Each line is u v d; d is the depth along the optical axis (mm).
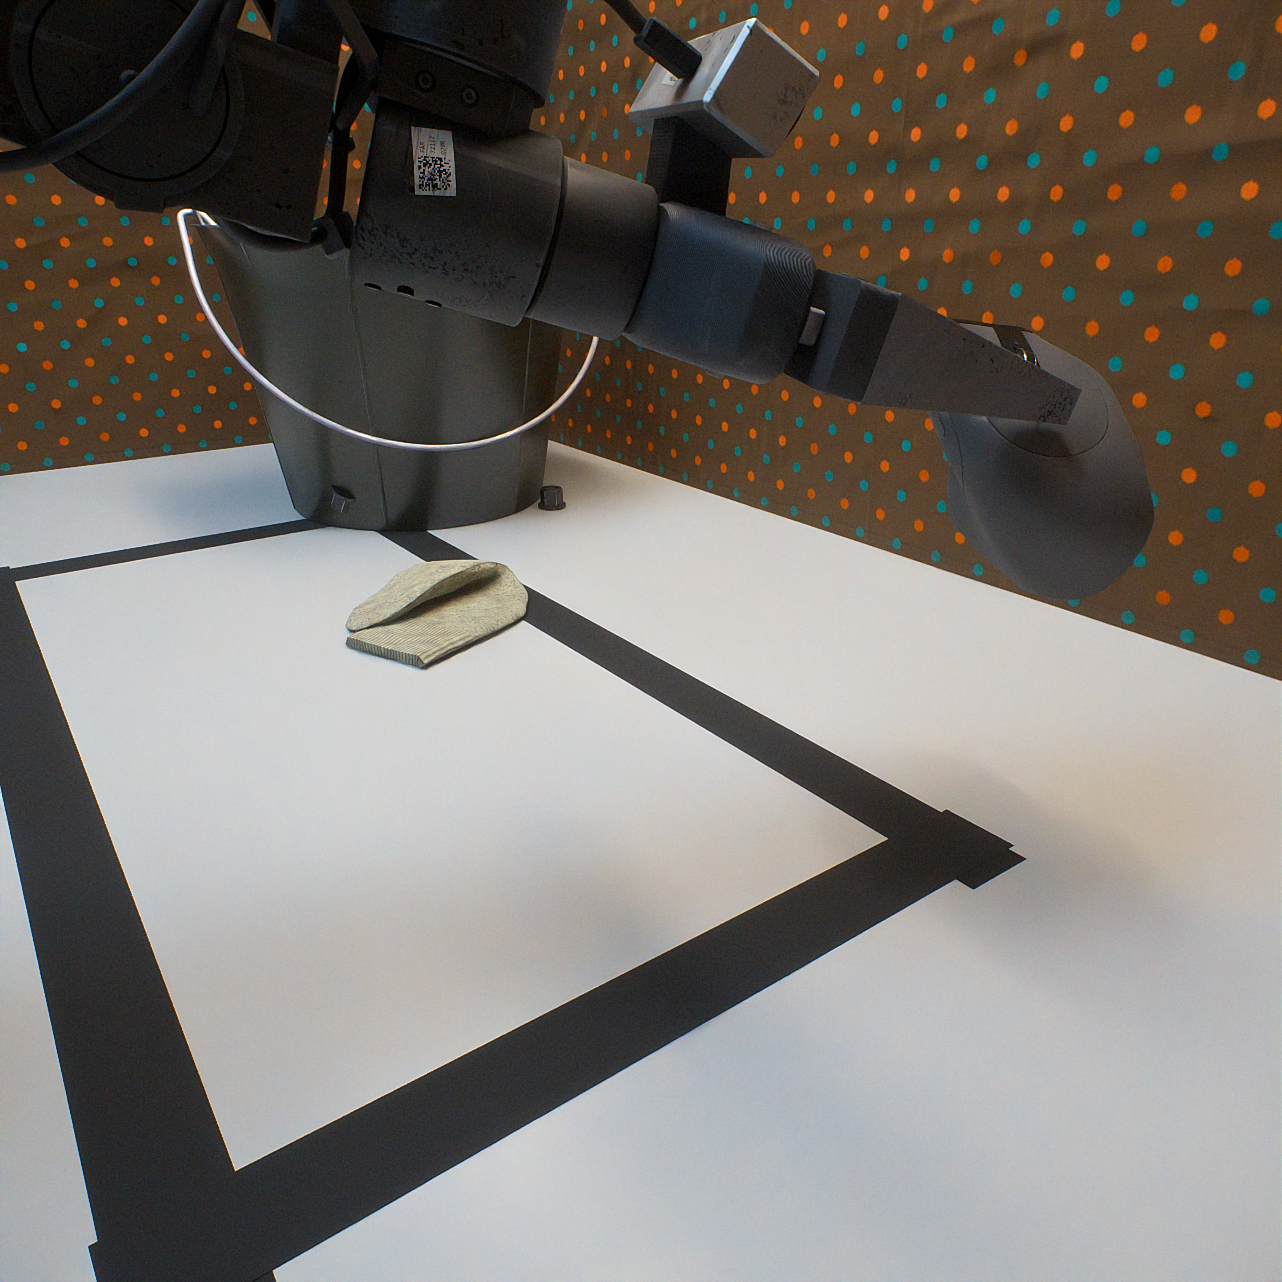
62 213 985
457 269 290
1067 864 415
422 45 269
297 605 687
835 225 765
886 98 703
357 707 546
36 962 361
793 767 487
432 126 277
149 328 1060
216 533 841
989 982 351
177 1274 254
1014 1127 296
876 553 791
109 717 535
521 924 380
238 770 484
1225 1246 262
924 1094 307
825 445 825
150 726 526
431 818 446
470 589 689
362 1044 325
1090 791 467
